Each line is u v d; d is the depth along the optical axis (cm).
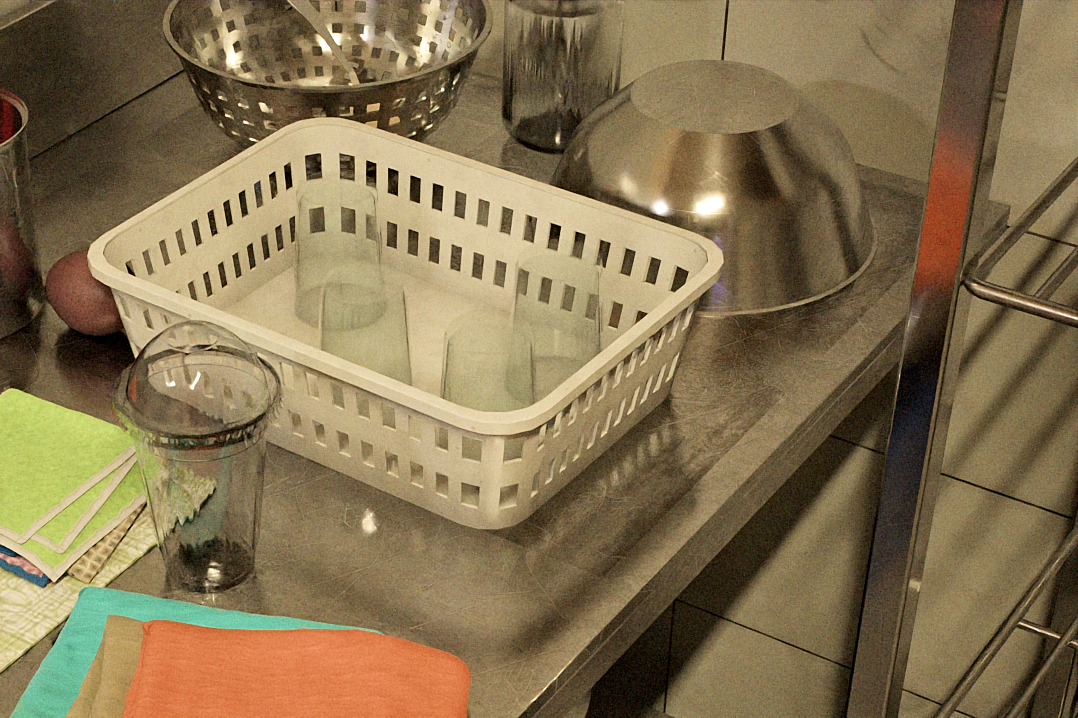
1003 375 183.8
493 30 196.8
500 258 156.7
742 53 182.8
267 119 167.4
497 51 197.7
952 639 201.3
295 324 157.2
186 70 171.4
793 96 160.6
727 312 157.2
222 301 158.6
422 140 174.3
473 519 137.6
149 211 150.9
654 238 148.2
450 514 138.5
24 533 133.5
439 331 156.0
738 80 163.0
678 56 186.7
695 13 183.5
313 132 161.1
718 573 214.3
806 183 156.7
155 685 121.0
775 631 213.7
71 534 134.4
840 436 197.1
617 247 150.2
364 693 121.7
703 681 223.0
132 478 139.4
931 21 171.3
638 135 158.3
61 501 135.9
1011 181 174.3
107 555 135.4
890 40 174.2
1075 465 184.2
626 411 144.0
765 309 157.4
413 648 124.0
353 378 134.5
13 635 130.4
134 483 139.3
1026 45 167.7
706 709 224.8
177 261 153.9
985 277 180.1
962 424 188.7
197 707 120.4
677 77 163.6
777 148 156.5
